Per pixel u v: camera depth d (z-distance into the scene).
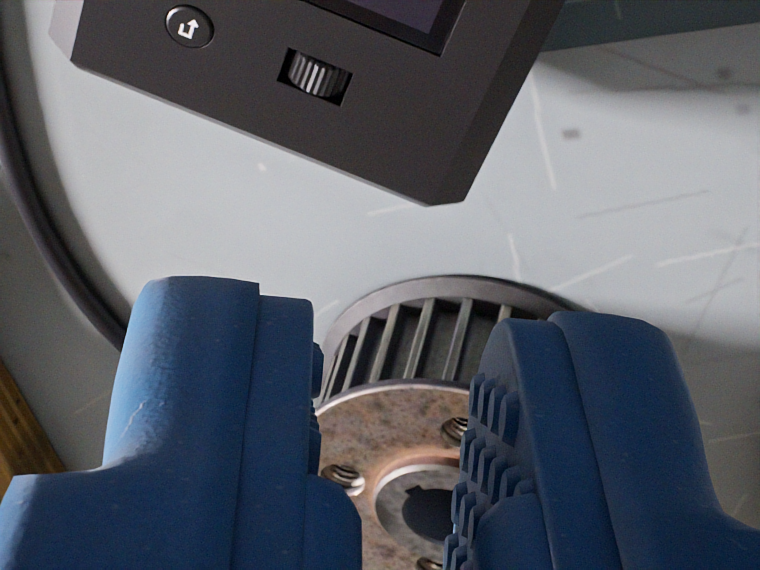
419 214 0.307
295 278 0.327
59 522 0.071
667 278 0.304
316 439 0.083
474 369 0.306
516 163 0.293
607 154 0.287
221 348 0.086
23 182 0.319
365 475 0.317
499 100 0.235
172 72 0.243
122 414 0.083
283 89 0.241
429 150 0.243
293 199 0.312
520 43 0.227
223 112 0.246
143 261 0.333
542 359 0.090
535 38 0.227
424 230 0.310
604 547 0.075
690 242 0.297
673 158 0.284
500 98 0.235
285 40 0.234
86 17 0.239
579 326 0.093
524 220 0.302
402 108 0.238
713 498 0.081
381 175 0.248
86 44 0.243
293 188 0.310
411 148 0.243
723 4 0.258
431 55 0.231
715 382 0.321
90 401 0.370
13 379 0.371
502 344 0.096
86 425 0.377
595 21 0.265
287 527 0.074
